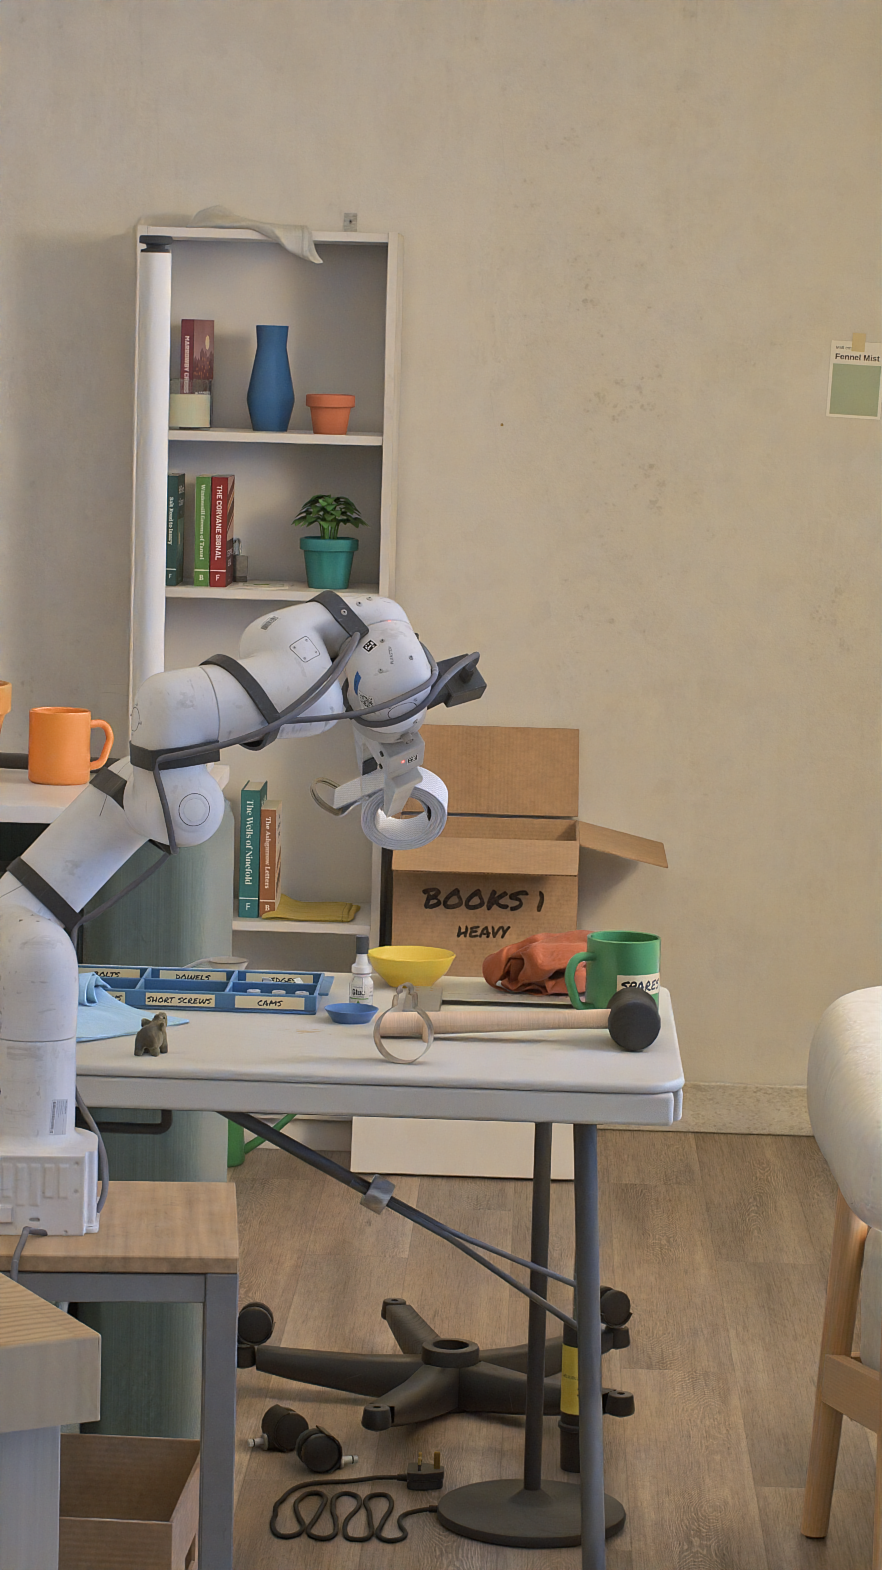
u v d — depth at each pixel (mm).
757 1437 5117
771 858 7015
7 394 6958
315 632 3569
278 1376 5349
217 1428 3404
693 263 6888
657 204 6877
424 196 6889
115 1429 4815
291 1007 4108
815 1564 4592
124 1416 4813
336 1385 5209
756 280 6888
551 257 6895
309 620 3565
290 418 6807
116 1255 3380
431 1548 4612
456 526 6960
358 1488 4843
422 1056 3892
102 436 6961
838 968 7036
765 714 6983
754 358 6905
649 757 7000
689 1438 5103
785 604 6957
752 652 6970
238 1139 6676
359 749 3783
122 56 6877
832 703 6976
